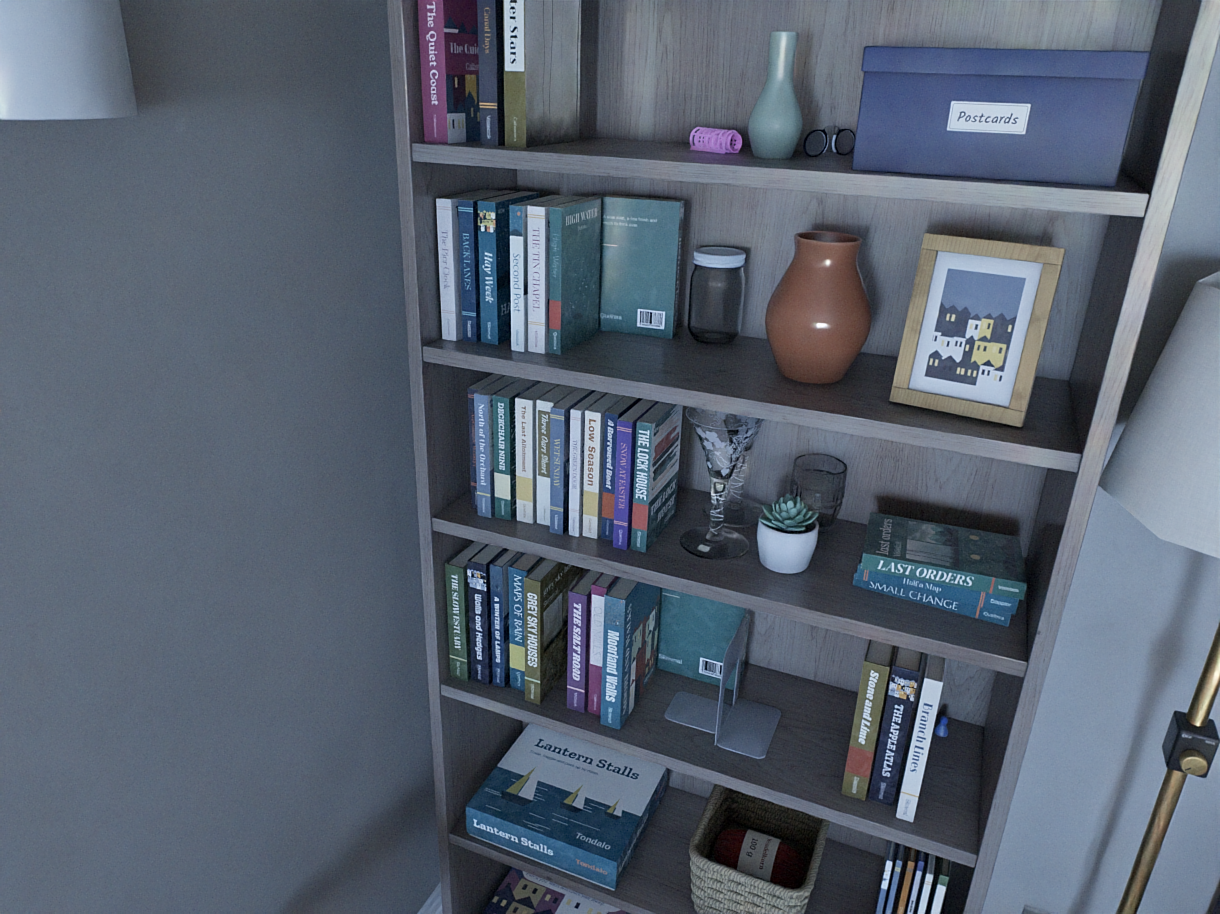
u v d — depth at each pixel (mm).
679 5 1217
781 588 1193
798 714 1428
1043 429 1015
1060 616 1016
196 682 1137
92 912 1049
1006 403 1022
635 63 1268
